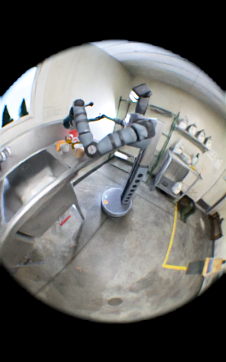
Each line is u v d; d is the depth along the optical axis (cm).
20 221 14.5
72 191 51.2
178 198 133.2
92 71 26.6
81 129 26.9
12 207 20.5
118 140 30.2
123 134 29.2
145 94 24.4
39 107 25.9
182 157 118.7
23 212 16.4
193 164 105.6
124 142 31.3
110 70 35.0
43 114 35.0
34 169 51.9
